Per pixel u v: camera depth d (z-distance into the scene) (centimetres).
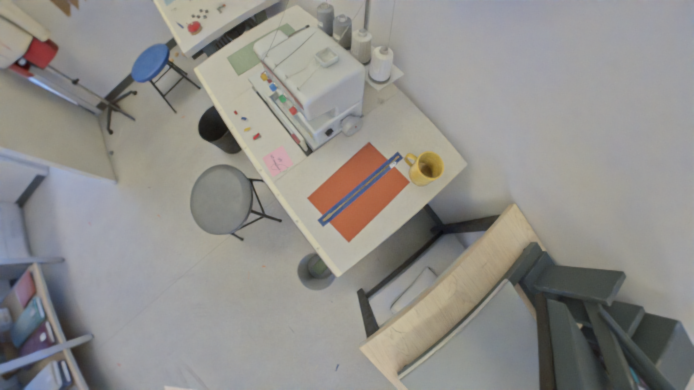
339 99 57.0
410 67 70.3
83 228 146.8
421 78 69.8
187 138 159.6
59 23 95.0
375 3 59.9
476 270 61.4
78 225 147.4
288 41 53.4
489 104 53.0
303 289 136.9
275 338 130.4
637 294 35.2
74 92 136.2
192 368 124.6
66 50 110.2
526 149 50.5
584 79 27.8
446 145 73.5
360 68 51.4
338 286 137.0
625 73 21.5
